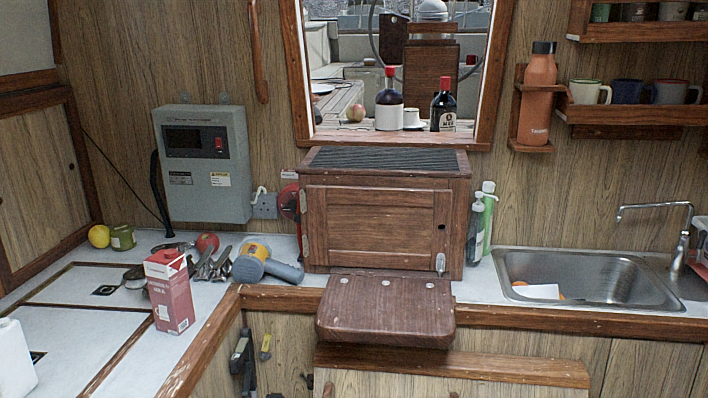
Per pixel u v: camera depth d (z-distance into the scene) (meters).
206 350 1.069
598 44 1.288
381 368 1.228
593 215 1.463
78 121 1.542
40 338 1.129
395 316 1.129
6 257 1.293
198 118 1.394
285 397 1.405
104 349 1.088
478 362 1.224
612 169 1.405
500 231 1.518
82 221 1.598
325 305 1.174
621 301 1.463
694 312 1.196
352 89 2.877
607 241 1.488
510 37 1.306
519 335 1.231
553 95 1.274
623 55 1.290
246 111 1.473
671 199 1.417
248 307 1.277
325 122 2.060
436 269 1.302
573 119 1.245
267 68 1.417
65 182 1.516
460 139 1.448
